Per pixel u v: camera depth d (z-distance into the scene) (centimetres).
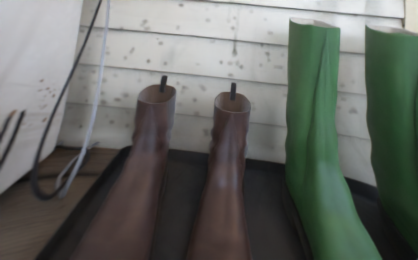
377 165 46.9
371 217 50.9
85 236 34.2
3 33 38.1
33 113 45.8
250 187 50.6
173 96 47.9
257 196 48.5
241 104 51.8
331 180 38.4
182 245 39.1
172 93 52.8
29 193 49.3
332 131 40.3
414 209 41.9
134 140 41.6
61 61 50.7
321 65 41.9
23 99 43.2
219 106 51.3
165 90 53.6
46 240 41.8
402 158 42.1
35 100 45.6
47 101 48.4
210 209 35.6
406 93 41.9
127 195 36.4
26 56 42.3
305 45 43.8
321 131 40.3
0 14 37.3
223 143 41.5
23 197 48.8
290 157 45.3
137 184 37.2
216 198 36.6
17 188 50.9
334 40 42.8
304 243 39.8
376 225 49.8
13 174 45.8
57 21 48.3
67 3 50.7
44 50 45.9
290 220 44.2
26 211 46.3
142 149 41.0
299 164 42.7
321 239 35.5
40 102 46.8
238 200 36.6
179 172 52.8
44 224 43.8
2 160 43.0
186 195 46.8
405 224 43.8
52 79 48.8
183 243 39.3
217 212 35.3
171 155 56.6
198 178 51.5
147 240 34.3
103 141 60.7
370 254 35.1
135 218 34.5
